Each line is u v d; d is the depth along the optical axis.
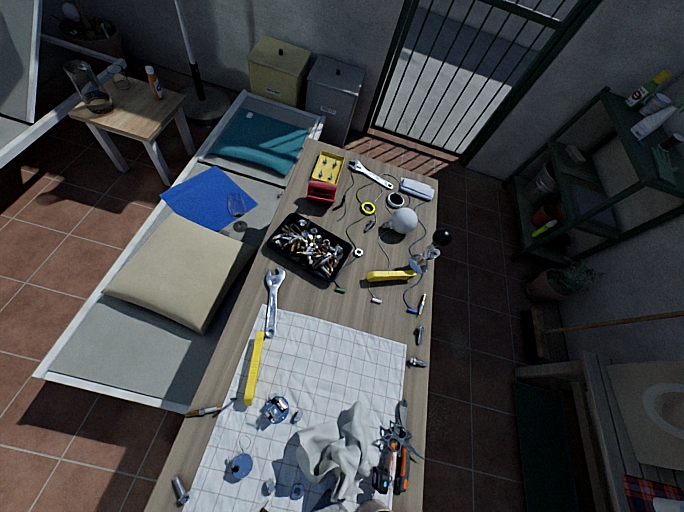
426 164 2.380
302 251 0.872
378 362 0.773
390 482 0.635
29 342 1.236
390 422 0.681
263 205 1.459
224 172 1.509
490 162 2.366
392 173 1.149
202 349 1.082
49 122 1.446
